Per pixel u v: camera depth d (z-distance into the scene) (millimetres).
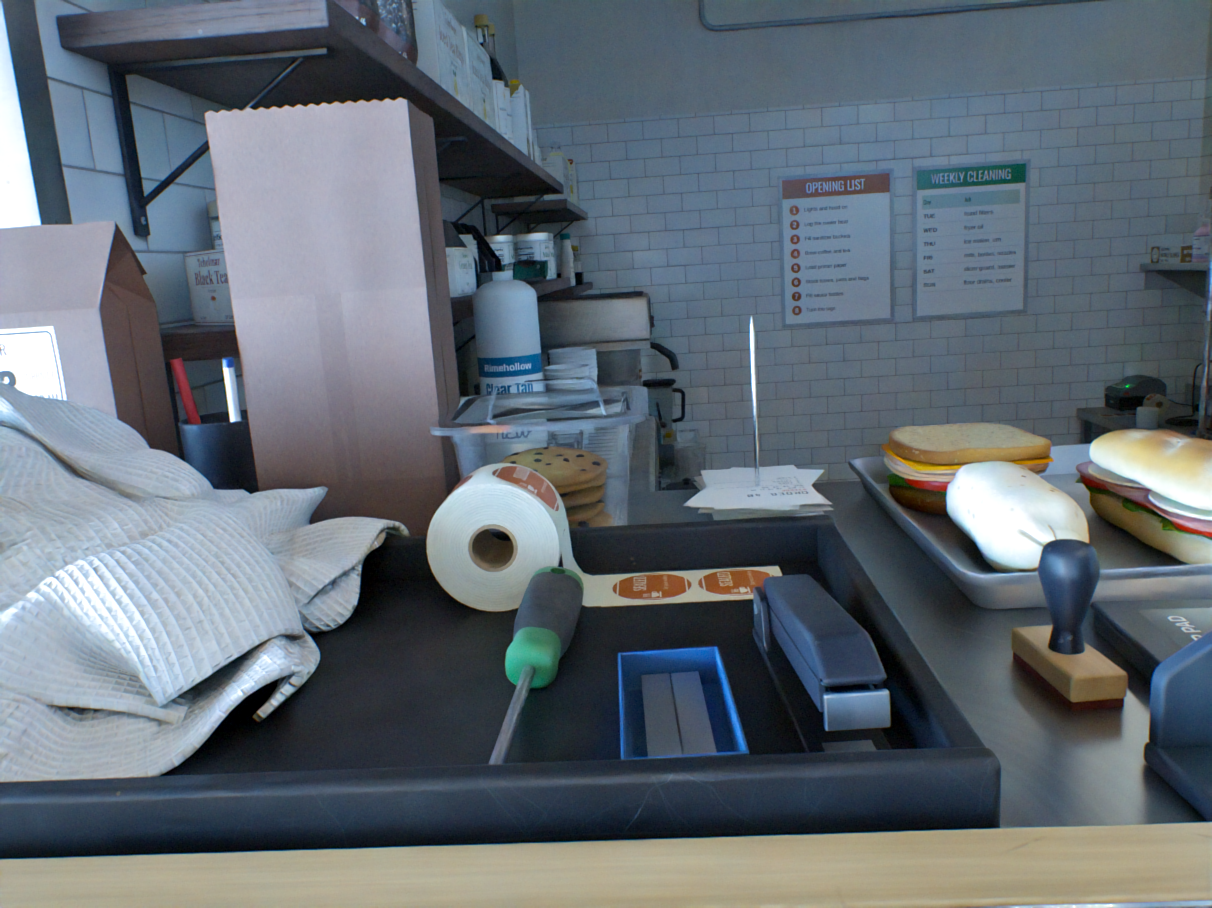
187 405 812
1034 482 608
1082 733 405
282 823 338
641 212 4213
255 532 628
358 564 586
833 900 281
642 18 4053
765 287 4254
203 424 779
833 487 848
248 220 727
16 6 836
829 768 325
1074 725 412
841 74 4062
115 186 978
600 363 2529
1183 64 3993
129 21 888
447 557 568
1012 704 434
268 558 505
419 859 314
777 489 734
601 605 572
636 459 1512
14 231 787
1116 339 4230
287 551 620
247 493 722
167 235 1077
